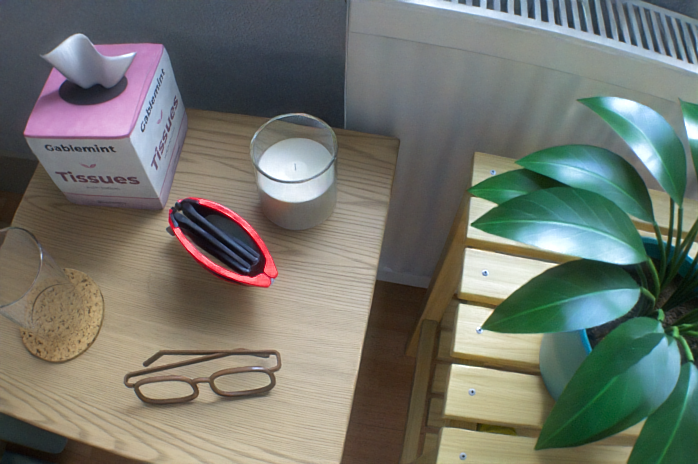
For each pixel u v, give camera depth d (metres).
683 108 0.317
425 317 0.881
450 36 0.481
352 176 0.577
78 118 0.451
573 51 0.463
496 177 0.341
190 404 0.469
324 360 0.492
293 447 0.456
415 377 0.844
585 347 0.342
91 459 0.966
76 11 0.682
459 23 0.465
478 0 0.528
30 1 0.667
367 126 0.623
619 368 0.256
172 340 0.494
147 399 0.459
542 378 0.447
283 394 0.477
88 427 0.454
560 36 0.452
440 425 0.795
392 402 1.045
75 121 0.450
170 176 0.558
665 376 0.253
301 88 0.774
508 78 0.515
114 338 0.492
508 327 0.286
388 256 0.914
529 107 0.545
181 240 0.458
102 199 0.539
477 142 0.618
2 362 0.474
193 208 0.472
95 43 0.741
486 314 0.472
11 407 0.455
